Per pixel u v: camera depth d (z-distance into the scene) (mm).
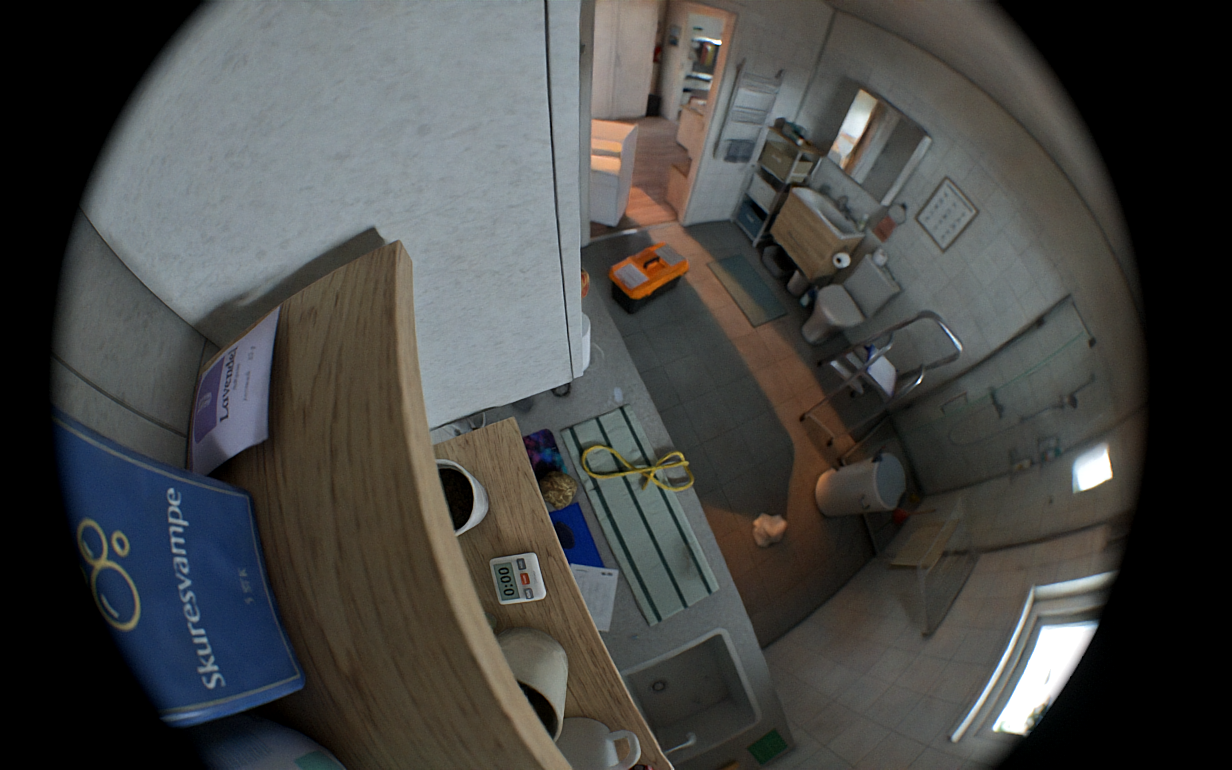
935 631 547
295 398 106
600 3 1979
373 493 94
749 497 1798
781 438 1960
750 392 2091
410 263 160
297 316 125
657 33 2824
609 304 2336
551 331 359
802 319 2392
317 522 86
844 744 362
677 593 821
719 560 866
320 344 118
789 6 760
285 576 73
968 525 753
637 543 886
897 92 809
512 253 235
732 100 1524
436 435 673
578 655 325
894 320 1782
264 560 71
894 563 946
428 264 206
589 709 286
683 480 971
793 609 1479
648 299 2268
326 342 119
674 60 3088
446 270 220
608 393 1082
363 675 62
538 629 338
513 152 157
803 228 1988
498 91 117
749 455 1909
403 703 60
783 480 1842
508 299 282
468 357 336
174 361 79
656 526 908
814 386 2133
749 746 534
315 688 52
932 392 1542
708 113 1701
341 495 92
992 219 662
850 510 1451
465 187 166
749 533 1705
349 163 111
